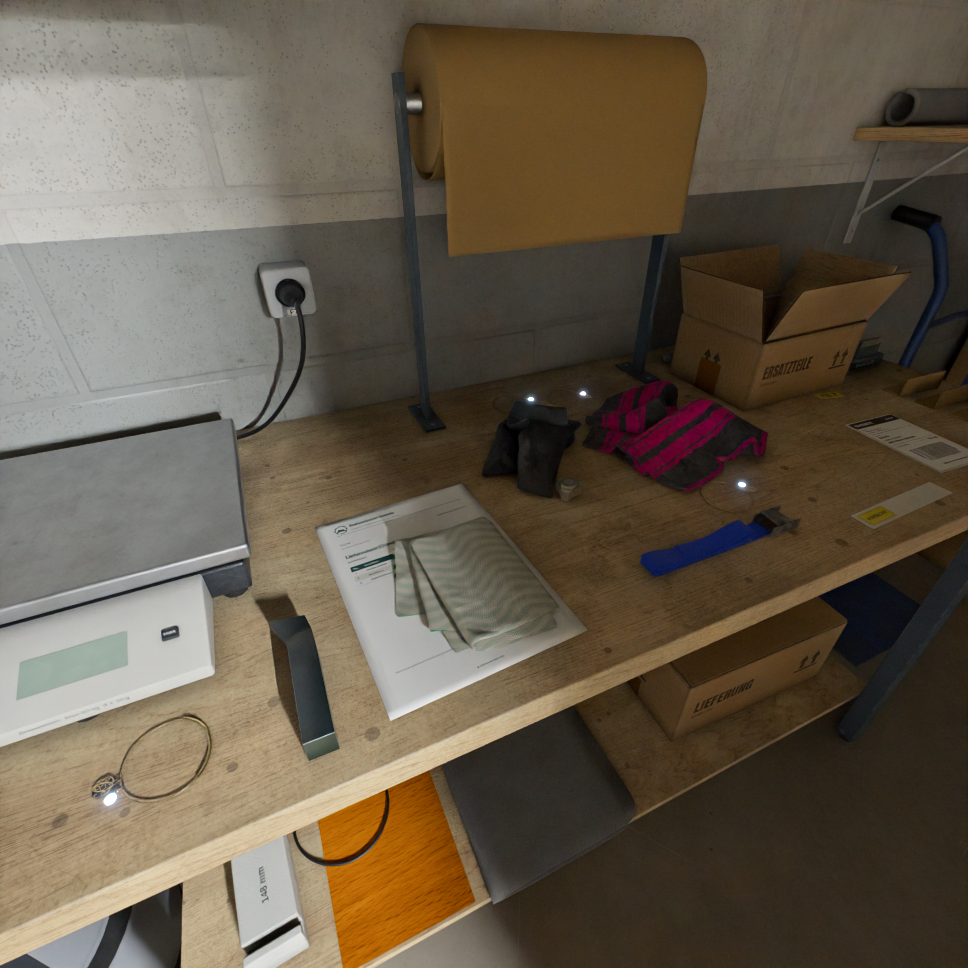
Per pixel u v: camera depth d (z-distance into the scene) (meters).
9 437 0.755
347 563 0.614
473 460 0.797
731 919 1.061
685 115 0.741
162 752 0.433
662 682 1.158
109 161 0.647
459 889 0.962
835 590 1.777
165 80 0.630
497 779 1.104
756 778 1.284
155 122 0.646
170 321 0.761
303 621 0.516
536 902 1.085
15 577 0.494
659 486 0.738
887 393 0.977
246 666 0.500
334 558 0.621
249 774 0.418
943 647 1.596
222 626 0.539
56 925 0.355
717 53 0.887
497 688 0.478
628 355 1.142
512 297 0.966
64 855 0.374
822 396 0.968
